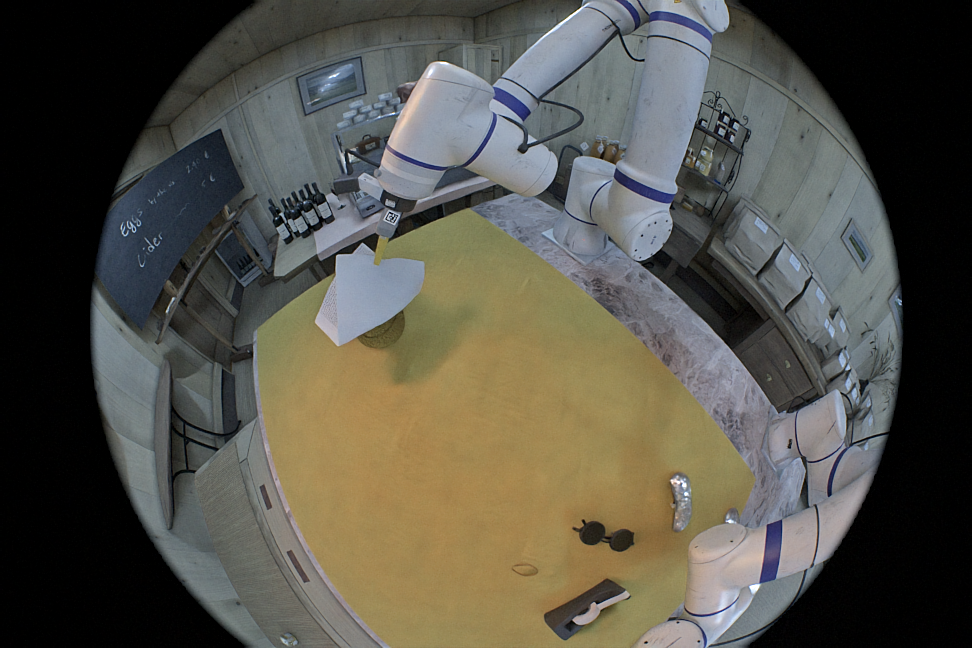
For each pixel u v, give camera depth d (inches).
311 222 40.99
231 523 7.65
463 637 6.28
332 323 15.58
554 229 28.97
